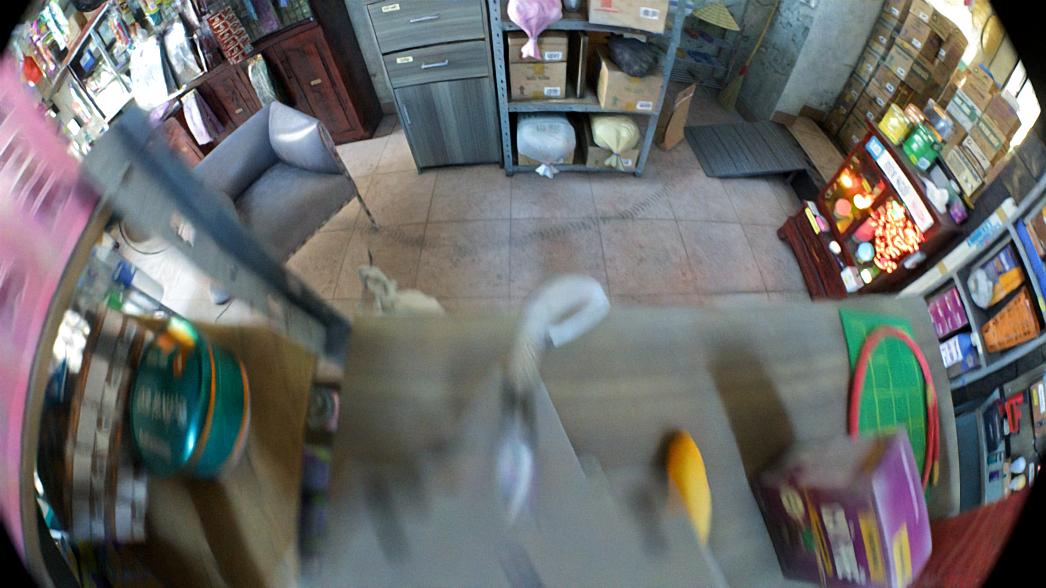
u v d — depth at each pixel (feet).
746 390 0.883
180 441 0.655
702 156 6.003
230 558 0.662
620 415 0.896
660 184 5.670
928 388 0.654
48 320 0.165
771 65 5.171
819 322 0.957
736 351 0.950
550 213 5.433
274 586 0.636
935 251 1.978
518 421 0.471
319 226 4.433
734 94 6.513
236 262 0.677
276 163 4.522
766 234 5.013
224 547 0.680
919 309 0.888
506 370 0.988
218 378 0.845
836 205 3.750
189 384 0.754
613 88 3.997
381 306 1.607
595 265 4.896
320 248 5.450
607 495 0.230
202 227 0.552
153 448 0.630
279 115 3.861
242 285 0.701
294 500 0.808
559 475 0.272
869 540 0.269
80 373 0.514
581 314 1.060
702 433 0.839
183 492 0.765
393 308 1.614
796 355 0.911
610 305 4.567
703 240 5.011
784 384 0.870
